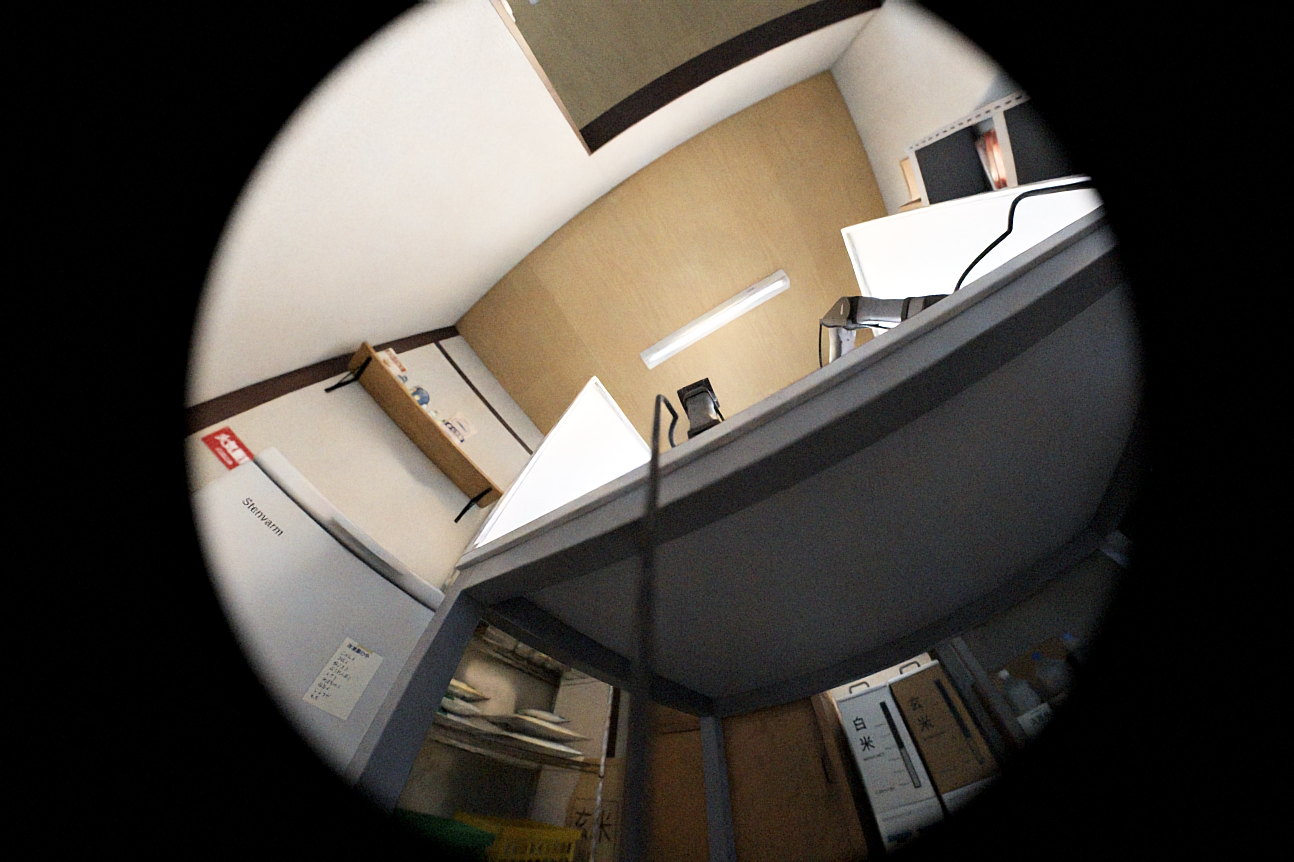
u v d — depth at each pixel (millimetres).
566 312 1976
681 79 955
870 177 1541
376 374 1134
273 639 312
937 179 930
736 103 1281
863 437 230
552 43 1157
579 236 1743
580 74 1265
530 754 756
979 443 298
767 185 1605
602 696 1506
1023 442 301
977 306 212
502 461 1866
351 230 609
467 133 614
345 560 507
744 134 1459
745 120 1417
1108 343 228
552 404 2308
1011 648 734
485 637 1059
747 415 285
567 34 1136
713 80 980
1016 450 307
